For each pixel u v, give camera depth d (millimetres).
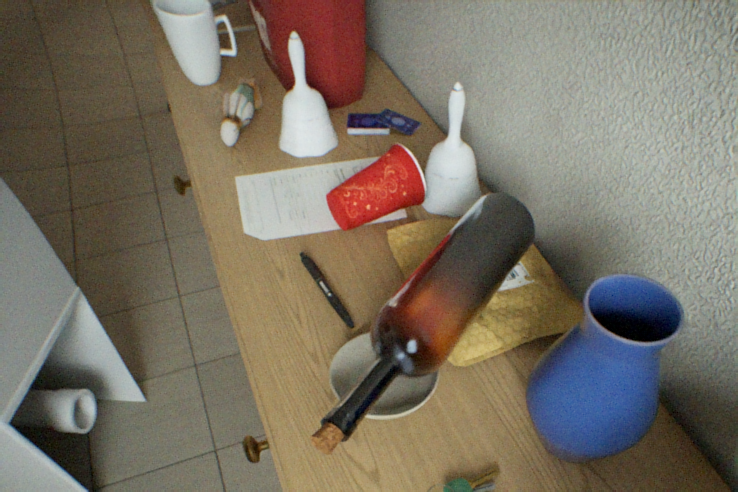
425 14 794
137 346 1593
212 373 1546
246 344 574
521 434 521
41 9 2798
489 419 530
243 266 642
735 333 456
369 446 507
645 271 536
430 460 501
